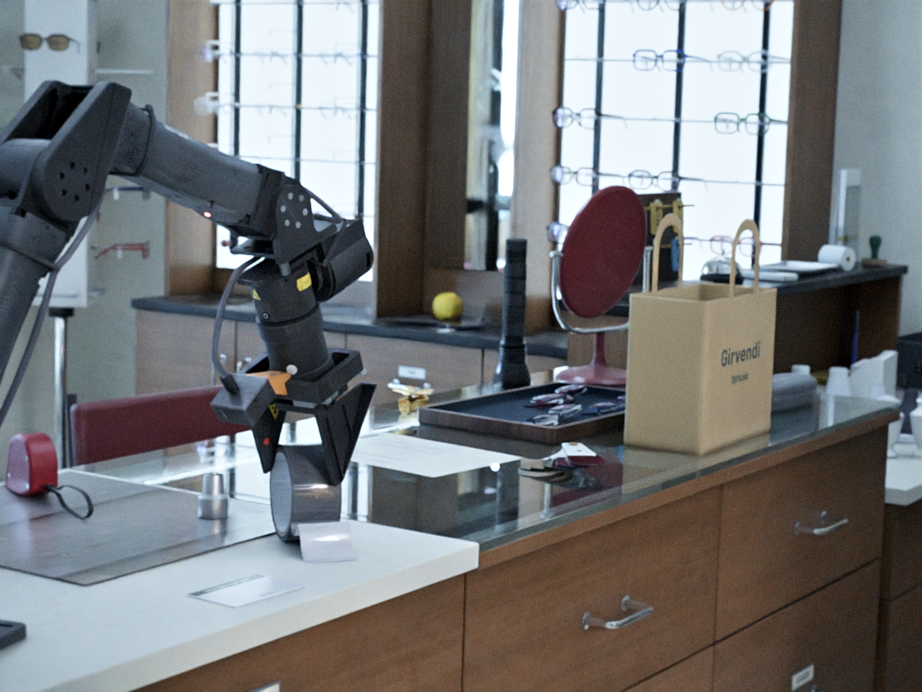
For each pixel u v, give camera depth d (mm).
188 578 1639
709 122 4227
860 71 4140
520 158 4385
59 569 1647
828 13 4089
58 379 5128
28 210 1462
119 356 5463
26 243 1463
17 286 1464
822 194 4156
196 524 1834
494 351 4326
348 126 4866
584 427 2380
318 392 1705
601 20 4362
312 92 4921
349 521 1878
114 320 5461
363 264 1763
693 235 4347
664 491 2128
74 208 1478
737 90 4252
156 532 1796
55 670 1369
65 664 1384
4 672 1361
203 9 5027
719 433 2332
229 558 1714
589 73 4459
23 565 1657
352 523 1869
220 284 5150
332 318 4615
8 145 1498
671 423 2303
